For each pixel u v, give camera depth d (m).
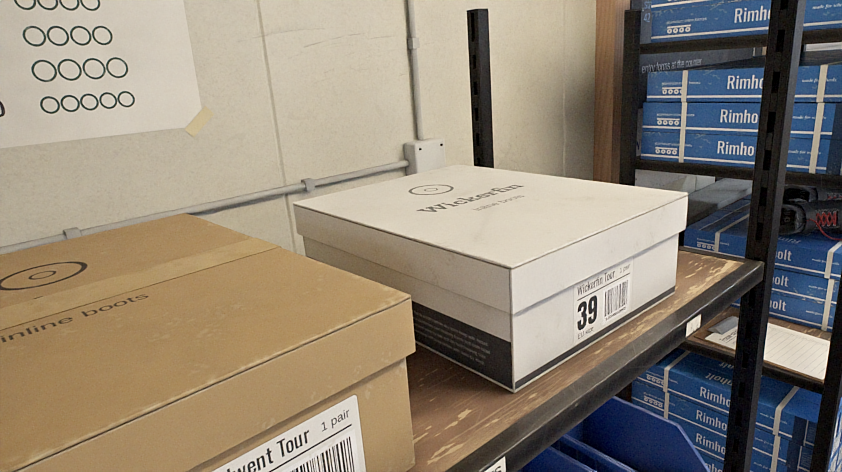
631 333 0.609
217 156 1.090
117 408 0.280
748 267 0.758
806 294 1.568
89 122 0.937
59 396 0.295
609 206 0.625
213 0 1.034
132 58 0.962
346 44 1.233
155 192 1.027
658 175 2.260
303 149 1.210
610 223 0.565
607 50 1.814
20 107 0.873
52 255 0.547
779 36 0.723
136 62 0.968
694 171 1.421
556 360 0.550
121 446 0.272
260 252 0.507
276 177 1.180
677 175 2.371
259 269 0.464
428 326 0.594
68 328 0.378
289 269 0.458
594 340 0.590
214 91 1.065
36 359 0.338
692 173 1.426
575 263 0.531
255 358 0.319
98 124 0.946
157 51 0.986
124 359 0.329
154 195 1.027
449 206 0.677
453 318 0.558
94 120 0.942
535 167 1.750
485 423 0.478
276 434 0.340
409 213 0.659
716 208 2.314
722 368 1.614
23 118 0.878
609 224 0.562
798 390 1.489
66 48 0.898
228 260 0.490
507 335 0.503
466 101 1.504
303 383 0.340
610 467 0.816
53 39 0.885
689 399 1.600
